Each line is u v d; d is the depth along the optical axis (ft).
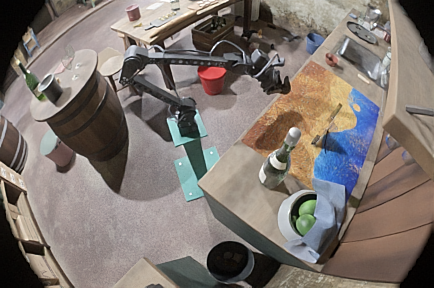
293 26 8.574
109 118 4.873
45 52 10.309
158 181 5.701
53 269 3.787
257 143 2.796
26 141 6.480
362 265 1.291
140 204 5.388
